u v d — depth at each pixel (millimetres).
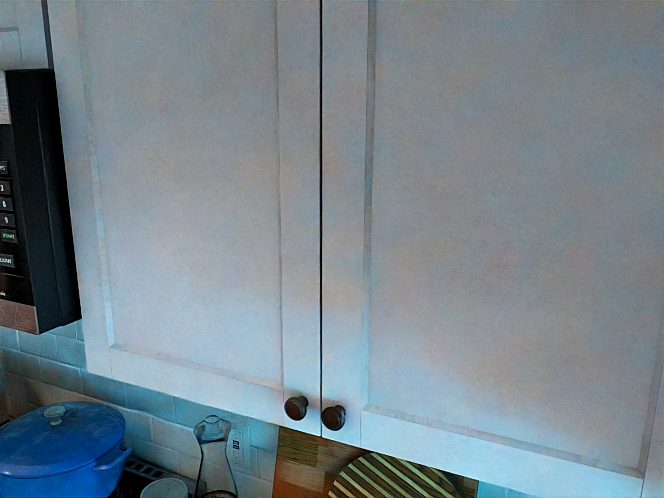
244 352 821
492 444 679
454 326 673
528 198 605
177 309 859
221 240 794
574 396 631
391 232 681
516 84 585
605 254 585
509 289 635
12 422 1253
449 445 704
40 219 869
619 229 574
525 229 614
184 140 783
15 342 1571
